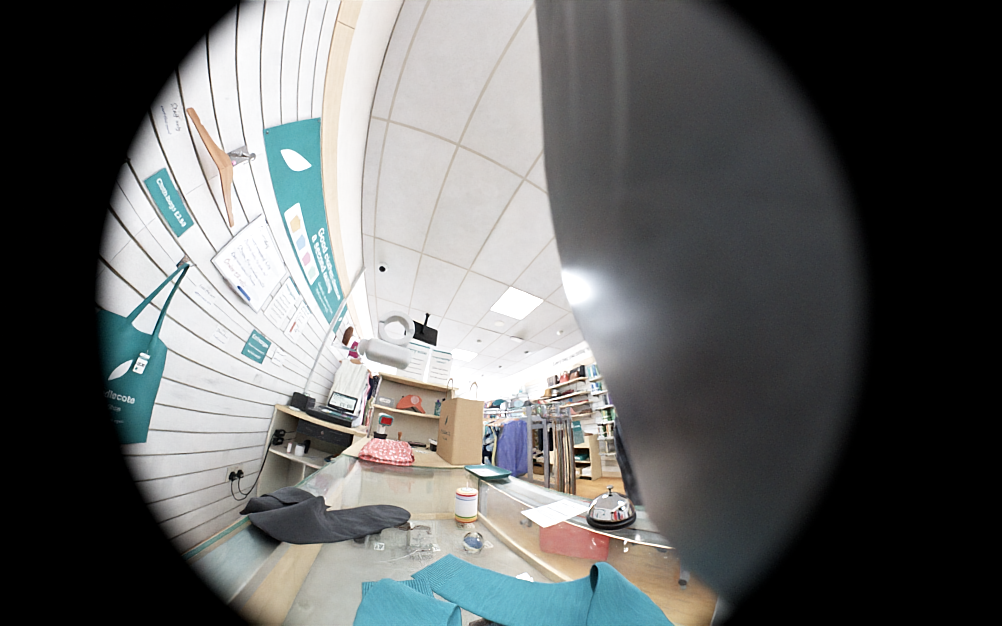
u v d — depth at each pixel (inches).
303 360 42.85
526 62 21.79
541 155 42.86
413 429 42.66
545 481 55.04
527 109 32.36
